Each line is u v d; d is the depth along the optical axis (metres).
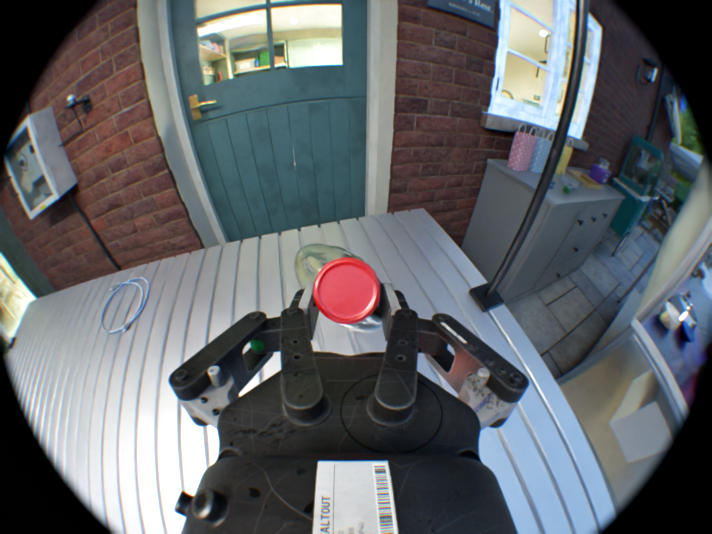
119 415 0.226
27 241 0.401
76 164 0.433
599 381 0.684
